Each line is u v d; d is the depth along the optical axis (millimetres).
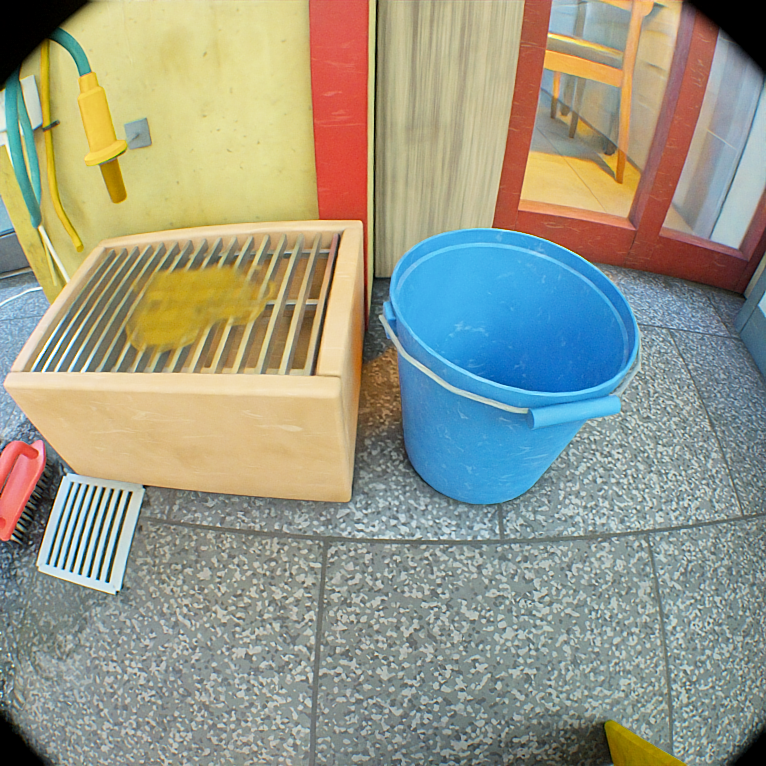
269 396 355
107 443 429
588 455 554
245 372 393
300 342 598
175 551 457
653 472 536
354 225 515
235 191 510
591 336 449
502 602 437
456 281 492
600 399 317
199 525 481
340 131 433
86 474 499
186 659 380
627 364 333
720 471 534
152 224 538
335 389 355
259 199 522
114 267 495
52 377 357
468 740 341
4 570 402
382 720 356
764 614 387
